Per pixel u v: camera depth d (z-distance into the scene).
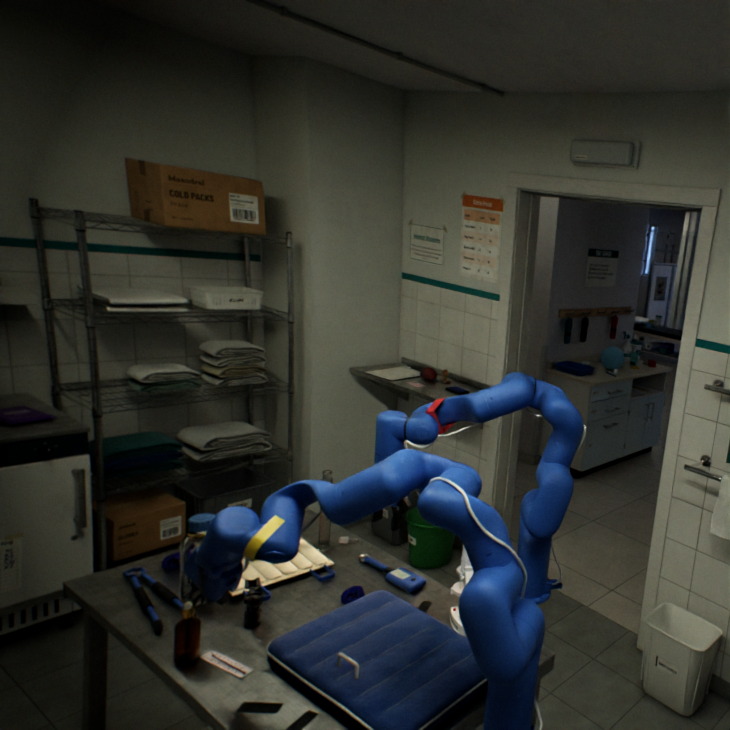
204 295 3.255
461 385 3.620
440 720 1.409
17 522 2.684
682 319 11.169
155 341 3.401
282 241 3.559
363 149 3.525
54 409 2.915
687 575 2.968
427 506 1.208
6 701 2.607
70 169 3.037
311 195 3.364
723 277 2.683
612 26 1.976
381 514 1.782
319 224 3.426
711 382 2.767
